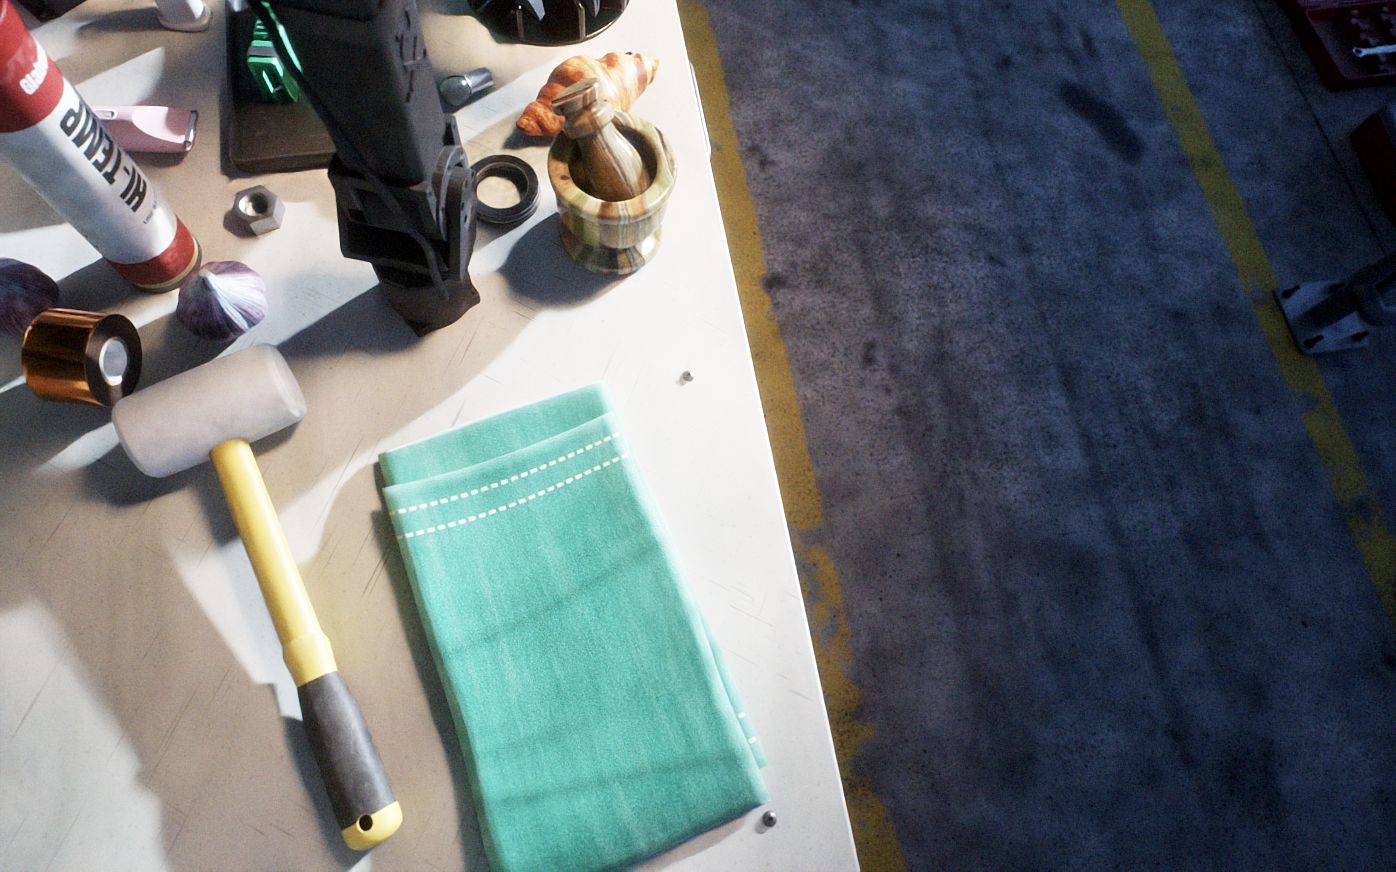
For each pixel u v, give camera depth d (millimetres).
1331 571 1585
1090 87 1958
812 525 1528
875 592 1495
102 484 559
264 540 525
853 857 520
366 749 496
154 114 630
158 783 501
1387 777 1460
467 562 547
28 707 509
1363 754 1470
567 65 665
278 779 507
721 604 567
